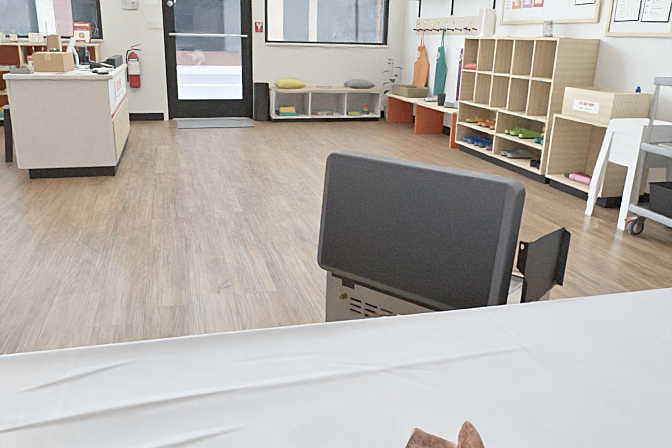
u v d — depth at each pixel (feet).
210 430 1.489
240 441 1.456
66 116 13.839
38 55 14.088
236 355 1.847
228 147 18.584
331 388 1.684
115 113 14.982
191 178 14.486
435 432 1.508
